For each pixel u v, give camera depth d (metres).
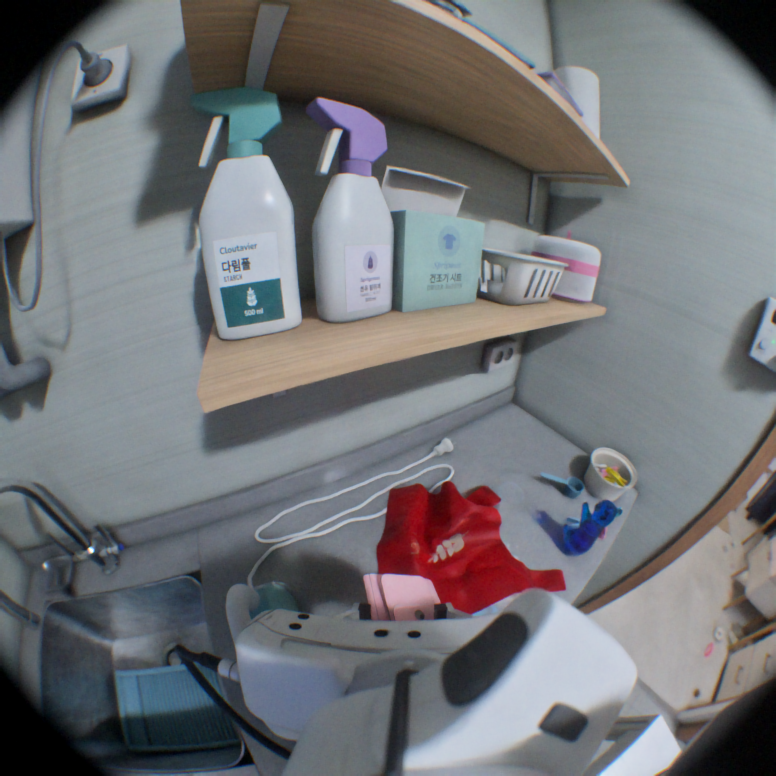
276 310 0.231
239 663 0.076
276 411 0.432
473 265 0.337
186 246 0.245
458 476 0.594
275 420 0.439
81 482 0.250
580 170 0.355
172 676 0.250
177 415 0.332
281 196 0.185
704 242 0.256
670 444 0.421
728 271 0.230
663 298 0.379
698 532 0.336
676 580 0.775
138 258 0.213
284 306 0.234
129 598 0.266
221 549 0.395
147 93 0.105
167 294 0.257
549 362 0.702
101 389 0.241
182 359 0.306
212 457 0.397
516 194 0.473
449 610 0.165
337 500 0.529
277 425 0.446
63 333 0.178
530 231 0.551
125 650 0.247
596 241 0.474
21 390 0.145
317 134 0.253
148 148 0.151
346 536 0.458
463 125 0.289
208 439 0.380
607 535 0.419
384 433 0.607
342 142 0.192
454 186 0.302
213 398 0.159
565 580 0.357
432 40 0.108
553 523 0.468
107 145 0.114
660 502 0.447
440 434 0.710
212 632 0.260
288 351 0.207
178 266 0.250
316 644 0.106
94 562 0.244
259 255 0.199
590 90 0.234
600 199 0.420
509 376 0.802
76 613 0.185
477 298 0.402
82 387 0.220
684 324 0.350
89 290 0.185
